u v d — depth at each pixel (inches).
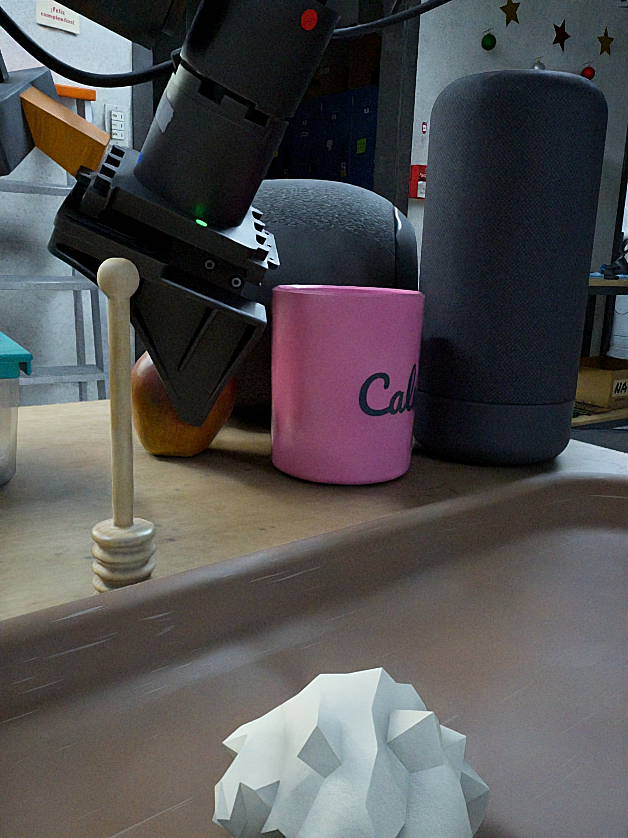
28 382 79.13
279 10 12.05
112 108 87.63
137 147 89.98
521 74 14.87
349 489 14.74
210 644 8.27
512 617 9.42
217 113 12.77
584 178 15.38
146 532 9.39
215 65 12.48
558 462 17.38
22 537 11.68
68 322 89.79
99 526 9.47
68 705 7.18
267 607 8.86
